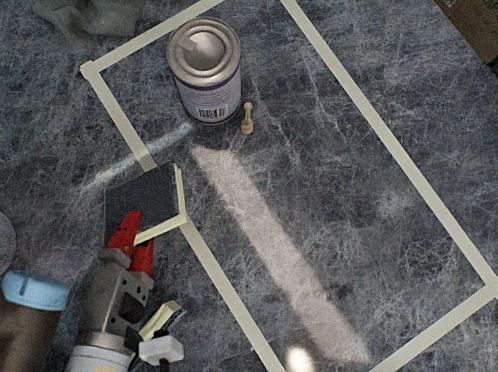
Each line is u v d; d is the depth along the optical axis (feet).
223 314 2.295
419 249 2.357
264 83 2.530
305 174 2.432
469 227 2.378
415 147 2.460
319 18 2.605
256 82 2.531
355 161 2.446
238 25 2.597
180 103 2.508
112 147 2.460
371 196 2.409
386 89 2.524
